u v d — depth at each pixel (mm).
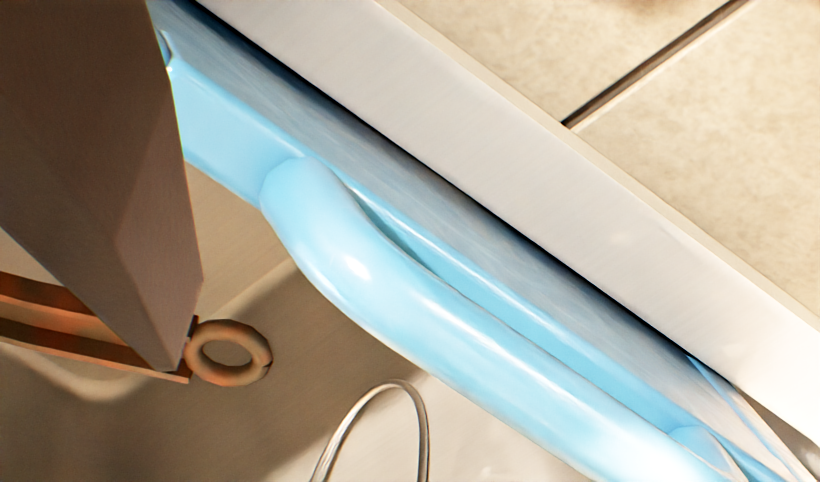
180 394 941
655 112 514
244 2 498
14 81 156
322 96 522
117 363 813
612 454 433
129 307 172
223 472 878
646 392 479
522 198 534
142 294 172
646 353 527
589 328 491
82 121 164
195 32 472
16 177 161
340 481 807
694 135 518
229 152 433
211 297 934
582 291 543
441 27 501
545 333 467
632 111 514
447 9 497
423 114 518
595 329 503
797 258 544
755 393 577
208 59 454
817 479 614
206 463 892
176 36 451
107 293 171
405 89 513
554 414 427
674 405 484
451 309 415
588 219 538
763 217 535
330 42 505
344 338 858
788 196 529
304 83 520
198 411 921
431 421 780
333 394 843
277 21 501
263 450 862
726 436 494
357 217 417
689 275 549
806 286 550
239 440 881
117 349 816
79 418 973
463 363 418
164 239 177
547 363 427
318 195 423
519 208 537
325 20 500
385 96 515
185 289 181
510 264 499
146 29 176
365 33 502
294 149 437
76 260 168
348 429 821
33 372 968
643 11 494
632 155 524
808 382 573
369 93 514
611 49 502
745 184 528
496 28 500
